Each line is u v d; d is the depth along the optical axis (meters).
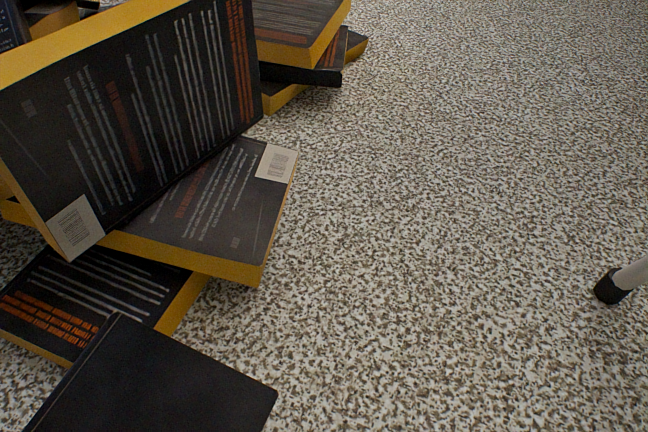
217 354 0.288
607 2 0.680
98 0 0.388
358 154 0.426
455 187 0.398
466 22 0.624
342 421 0.262
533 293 0.324
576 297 0.323
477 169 0.415
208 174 0.320
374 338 0.298
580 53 0.570
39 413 0.225
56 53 0.210
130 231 0.284
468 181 0.404
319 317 0.308
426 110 0.478
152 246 0.288
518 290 0.326
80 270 0.305
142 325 0.252
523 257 0.346
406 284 0.327
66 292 0.293
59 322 0.278
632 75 0.536
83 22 0.226
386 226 0.365
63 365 0.278
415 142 0.440
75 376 0.236
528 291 0.326
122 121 0.250
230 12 0.281
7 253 0.339
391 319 0.308
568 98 0.499
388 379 0.279
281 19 0.467
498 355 0.292
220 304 0.313
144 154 0.274
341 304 0.315
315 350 0.291
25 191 0.218
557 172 0.414
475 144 0.440
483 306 0.316
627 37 0.603
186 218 0.296
